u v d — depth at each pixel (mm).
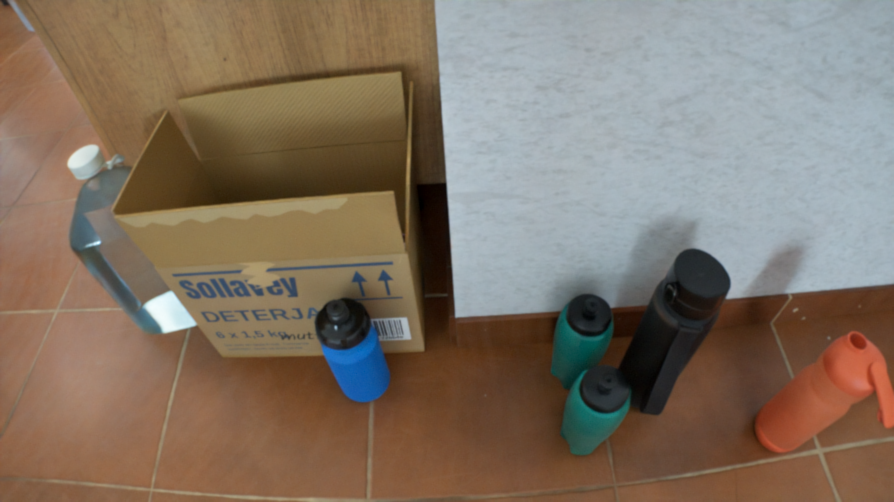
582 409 556
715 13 377
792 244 625
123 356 791
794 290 716
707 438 664
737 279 685
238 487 654
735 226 594
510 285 674
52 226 1010
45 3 557
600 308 613
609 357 758
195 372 770
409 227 635
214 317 694
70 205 1051
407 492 648
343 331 593
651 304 564
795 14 372
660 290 549
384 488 652
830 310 754
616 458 660
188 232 544
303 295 657
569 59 418
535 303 710
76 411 725
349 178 780
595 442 604
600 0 374
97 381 761
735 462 637
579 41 404
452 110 459
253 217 528
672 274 513
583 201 556
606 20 388
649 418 692
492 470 662
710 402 698
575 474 651
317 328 600
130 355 792
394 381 752
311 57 667
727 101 449
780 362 727
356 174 774
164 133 641
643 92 444
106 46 616
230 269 609
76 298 875
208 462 676
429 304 835
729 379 718
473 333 748
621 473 646
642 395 644
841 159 503
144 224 526
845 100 440
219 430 708
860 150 492
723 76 426
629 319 736
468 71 427
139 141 755
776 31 386
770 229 599
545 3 377
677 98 448
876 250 642
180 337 813
